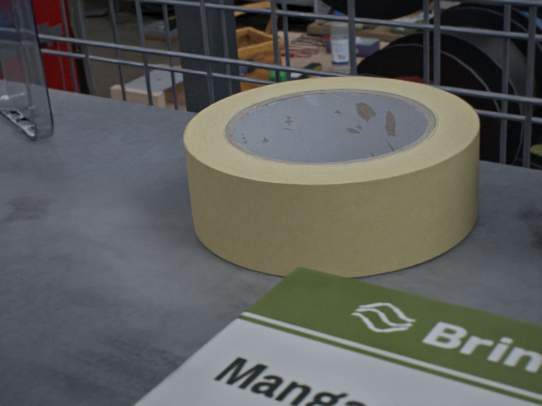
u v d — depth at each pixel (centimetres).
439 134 38.0
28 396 31.2
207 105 93.7
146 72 64.0
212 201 37.4
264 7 320.9
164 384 25.5
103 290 36.8
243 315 28.2
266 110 42.6
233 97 43.5
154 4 754.6
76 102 56.3
